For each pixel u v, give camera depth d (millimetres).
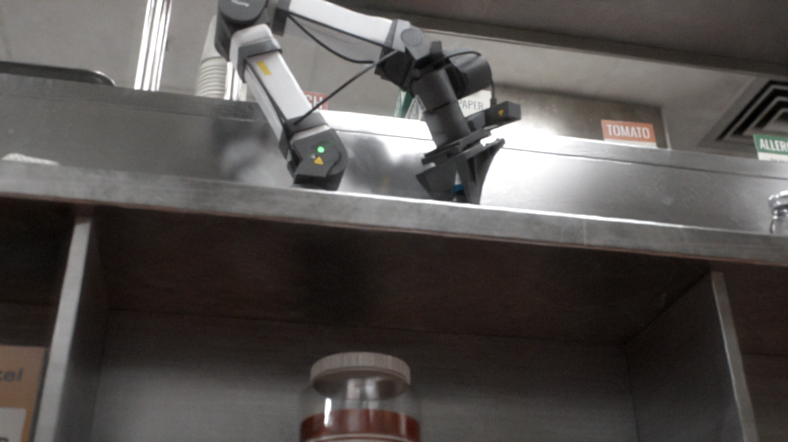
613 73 3737
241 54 1236
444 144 1312
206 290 1153
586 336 1304
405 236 1033
